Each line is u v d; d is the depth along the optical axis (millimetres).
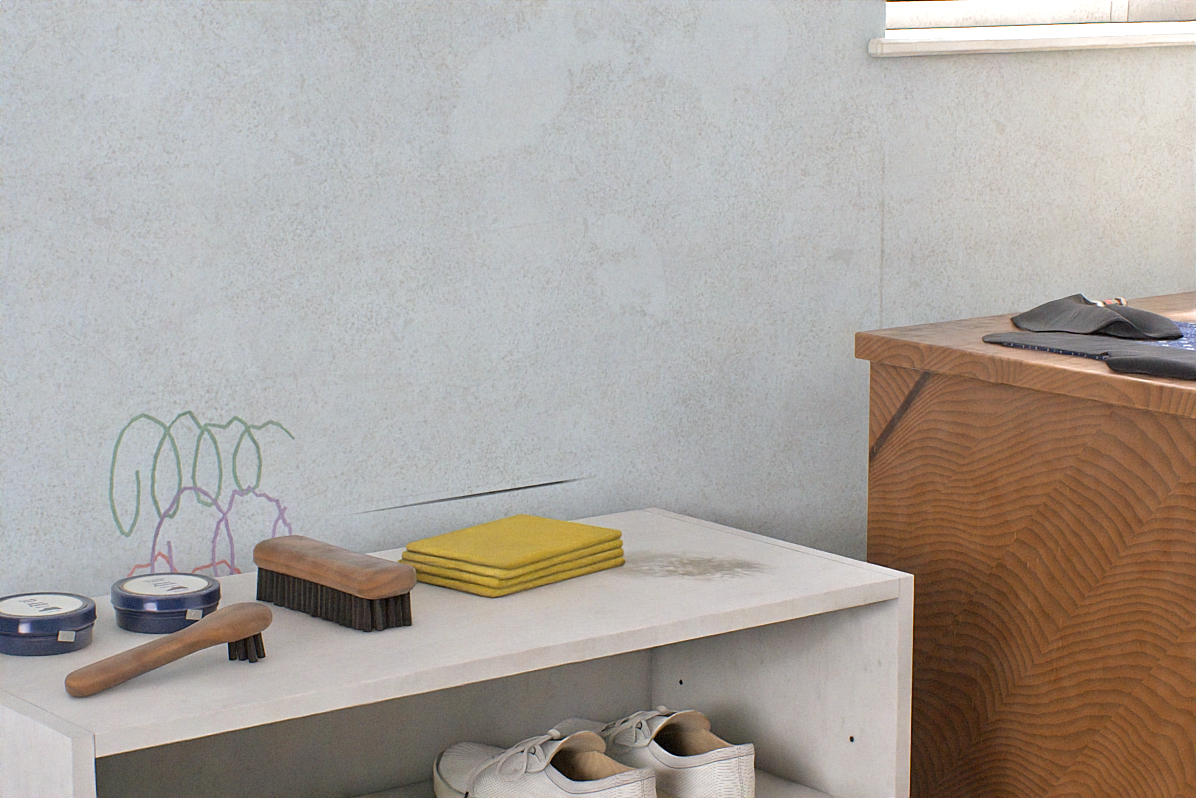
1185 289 2845
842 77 2521
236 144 2149
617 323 2400
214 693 1846
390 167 2238
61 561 2104
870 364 2490
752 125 2463
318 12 2178
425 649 1958
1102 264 2764
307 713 1851
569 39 2329
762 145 2474
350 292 2230
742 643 2329
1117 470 2272
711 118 2434
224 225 2152
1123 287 2787
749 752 2154
